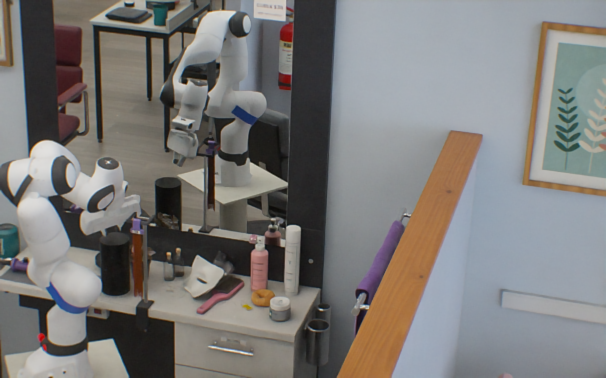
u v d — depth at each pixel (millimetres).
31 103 4182
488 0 3625
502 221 3894
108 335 4485
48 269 3414
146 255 3932
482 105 3760
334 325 4226
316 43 3802
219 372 4008
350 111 3891
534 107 3693
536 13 3600
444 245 3259
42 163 3277
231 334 3932
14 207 4410
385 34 3757
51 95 4147
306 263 4127
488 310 4035
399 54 3770
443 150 3655
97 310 4191
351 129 3915
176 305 4007
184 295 4070
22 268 4146
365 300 3139
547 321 3990
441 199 3325
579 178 3754
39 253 3323
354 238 4069
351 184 3993
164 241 4253
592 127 3679
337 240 4090
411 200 3955
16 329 4632
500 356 4090
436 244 3069
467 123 3797
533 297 3945
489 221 3907
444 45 3718
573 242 3854
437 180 3444
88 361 3574
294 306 4028
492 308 4027
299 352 3963
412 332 2855
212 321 3924
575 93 3652
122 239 4051
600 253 3843
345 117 3905
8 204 4412
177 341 4003
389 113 3857
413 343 2905
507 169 3820
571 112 3678
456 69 3737
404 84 3804
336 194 4023
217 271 4124
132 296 4052
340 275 4140
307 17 3777
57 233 3308
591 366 4009
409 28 3728
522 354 4064
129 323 4221
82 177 3689
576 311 3921
